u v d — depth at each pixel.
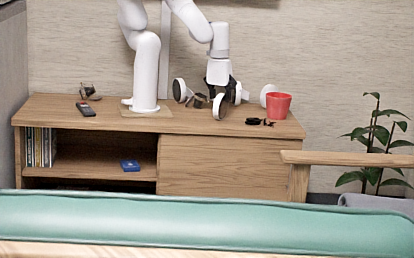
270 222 0.474
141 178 2.365
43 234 0.454
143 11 2.259
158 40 2.305
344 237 0.469
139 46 2.291
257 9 2.546
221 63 2.310
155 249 0.435
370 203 1.614
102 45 2.556
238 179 2.346
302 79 2.650
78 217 0.465
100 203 0.480
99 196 0.487
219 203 0.492
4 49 2.174
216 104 2.318
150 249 0.434
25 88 2.538
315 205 0.495
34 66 2.567
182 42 2.571
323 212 0.492
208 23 2.211
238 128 2.277
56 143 2.472
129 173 2.384
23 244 0.429
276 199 2.382
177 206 0.484
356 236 0.470
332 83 2.664
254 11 2.548
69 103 2.458
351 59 2.635
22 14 2.424
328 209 0.493
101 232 0.457
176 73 2.610
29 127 2.332
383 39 2.616
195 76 2.619
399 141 2.447
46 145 2.359
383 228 0.478
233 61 2.608
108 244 0.452
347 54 2.627
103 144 2.680
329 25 2.584
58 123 2.224
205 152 2.304
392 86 2.684
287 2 2.544
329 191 2.823
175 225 0.465
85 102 2.425
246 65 2.617
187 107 2.521
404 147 2.777
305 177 1.798
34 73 2.576
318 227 0.474
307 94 2.673
